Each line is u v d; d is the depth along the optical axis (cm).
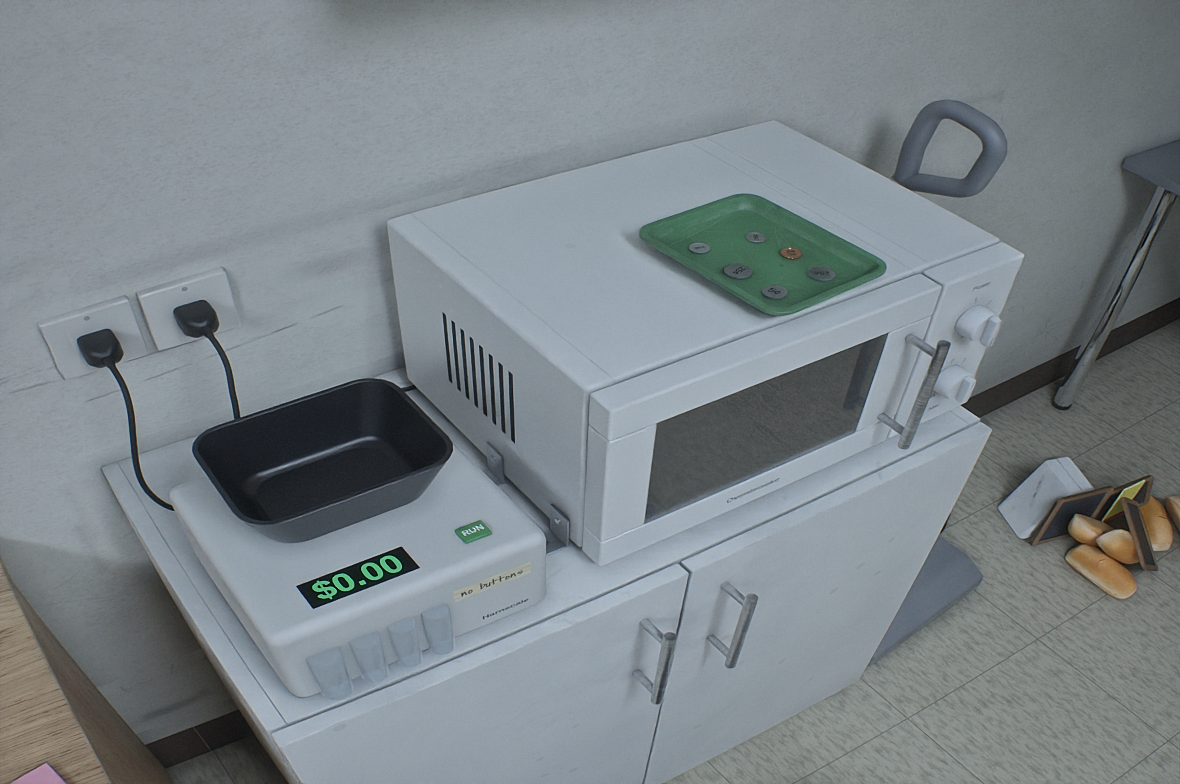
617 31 108.6
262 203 101.0
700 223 104.7
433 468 88.2
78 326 97.7
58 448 107.6
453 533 91.0
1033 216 183.2
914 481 118.3
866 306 96.3
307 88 94.8
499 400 102.7
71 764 88.5
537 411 96.5
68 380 102.6
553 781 128.0
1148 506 204.6
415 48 97.8
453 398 113.1
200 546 90.1
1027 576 196.3
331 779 96.2
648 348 90.6
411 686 92.4
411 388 123.0
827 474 114.2
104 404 107.1
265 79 91.9
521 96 108.3
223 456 92.0
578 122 114.8
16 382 99.3
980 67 145.2
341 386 95.7
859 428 110.6
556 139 114.9
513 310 94.3
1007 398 233.9
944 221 107.9
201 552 92.5
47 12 77.2
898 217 108.2
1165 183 181.4
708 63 118.4
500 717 105.2
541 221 105.8
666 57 114.6
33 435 104.7
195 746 160.8
